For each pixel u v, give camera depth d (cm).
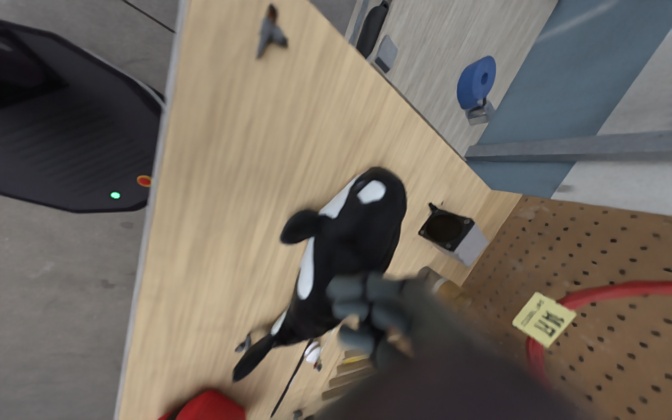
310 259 20.4
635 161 27.7
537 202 35.1
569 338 27.3
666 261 22.6
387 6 72.1
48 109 45.8
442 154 29.9
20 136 45.5
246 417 32.5
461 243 29.0
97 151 52.2
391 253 20.1
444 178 32.7
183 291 20.0
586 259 28.0
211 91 14.7
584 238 28.8
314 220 20.3
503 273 36.5
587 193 31.0
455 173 33.5
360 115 21.0
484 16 35.5
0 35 38.6
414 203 31.7
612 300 25.1
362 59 18.7
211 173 16.9
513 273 35.2
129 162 55.9
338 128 20.5
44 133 47.0
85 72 46.1
